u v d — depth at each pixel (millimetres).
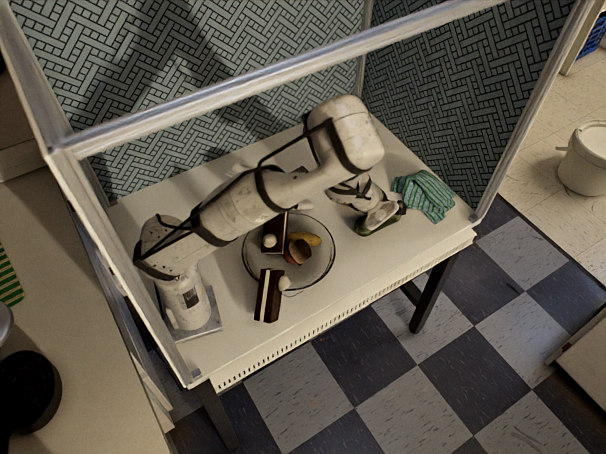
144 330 1920
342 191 928
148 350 1869
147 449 931
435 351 1874
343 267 1218
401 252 1248
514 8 959
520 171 2470
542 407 1746
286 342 1097
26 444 935
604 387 1578
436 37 1180
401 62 1337
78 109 1099
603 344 1501
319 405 1745
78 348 1056
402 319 1956
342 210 1332
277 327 1117
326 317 1136
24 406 934
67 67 1018
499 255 2151
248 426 1700
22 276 1167
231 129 1403
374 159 652
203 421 1709
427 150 1405
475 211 1302
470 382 1800
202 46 1159
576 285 2059
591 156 2186
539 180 2433
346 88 1552
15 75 543
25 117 1336
